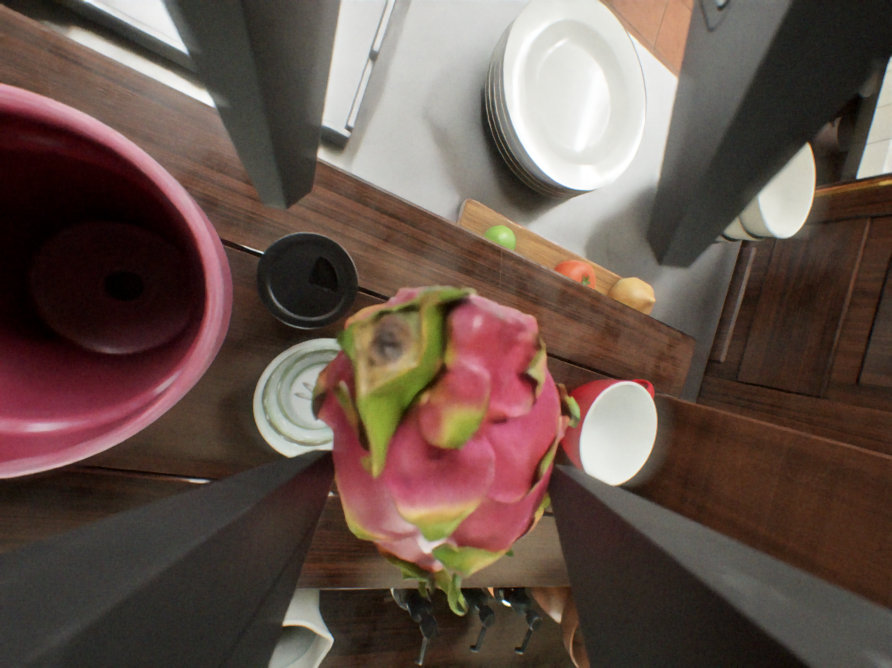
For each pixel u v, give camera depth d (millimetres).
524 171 484
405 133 447
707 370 749
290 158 72
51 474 236
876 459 286
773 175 54
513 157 475
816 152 1791
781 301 666
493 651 598
